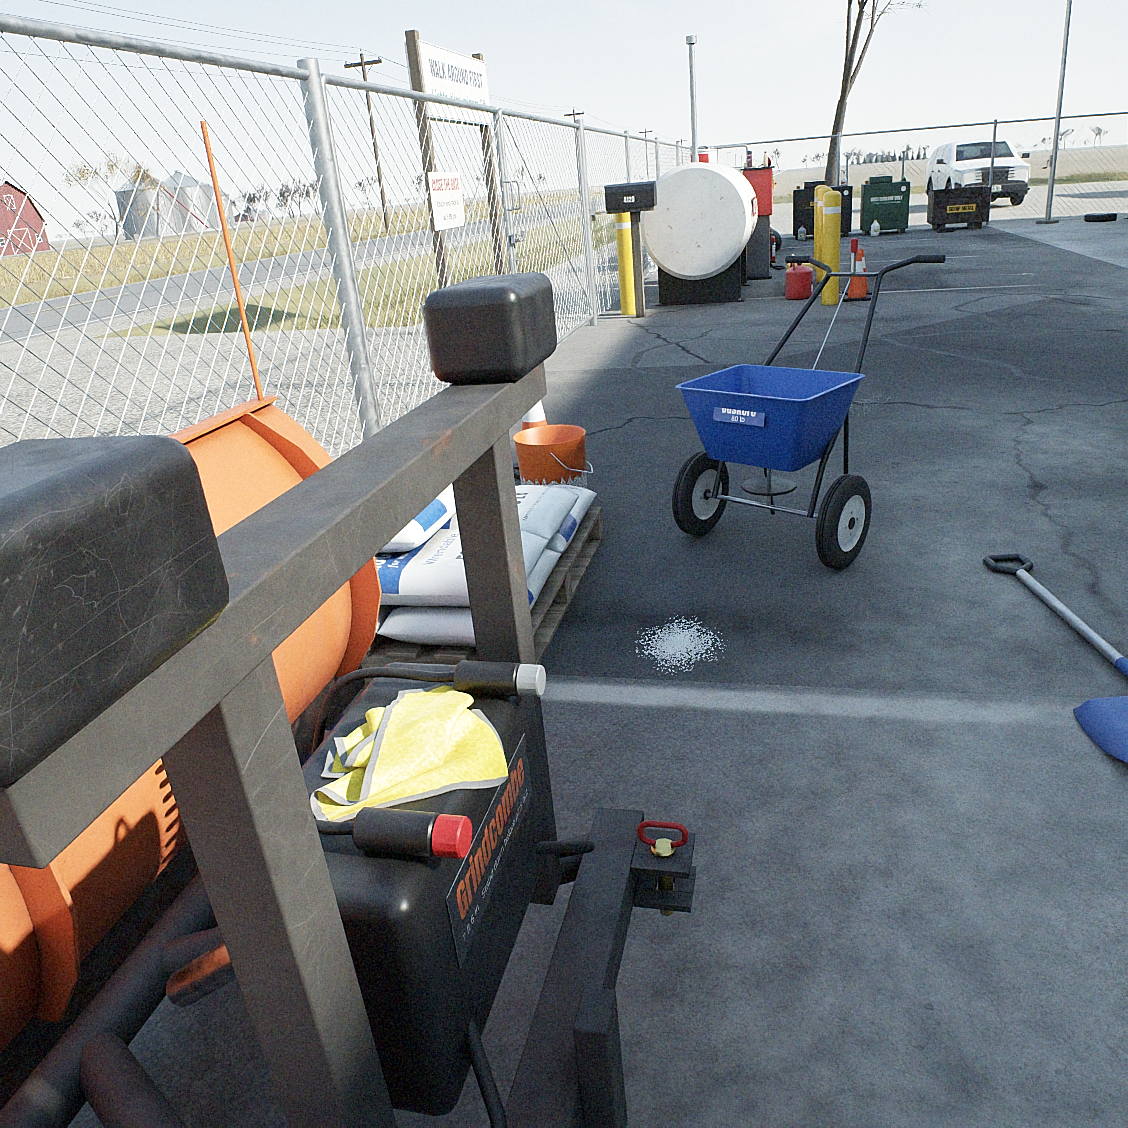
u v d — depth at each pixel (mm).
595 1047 974
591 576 3157
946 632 2570
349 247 3838
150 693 444
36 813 375
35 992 1233
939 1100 1289
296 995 618
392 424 883
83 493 380
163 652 428
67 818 392
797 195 16535
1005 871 1696
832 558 2928
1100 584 2761
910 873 1716
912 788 1948
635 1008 1489
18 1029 1243
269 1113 1361
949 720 2170
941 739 2102
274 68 3233
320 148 3584
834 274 3308
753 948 1584
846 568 3035
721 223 8929
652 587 3029
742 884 1731
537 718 1182
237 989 1592
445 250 11947
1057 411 4596
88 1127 1358
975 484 3688
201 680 484
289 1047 647
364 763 866
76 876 1254
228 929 605
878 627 2634
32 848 374
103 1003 1175
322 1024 633
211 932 1289
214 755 537
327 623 1954
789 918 1640
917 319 7537
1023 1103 1271
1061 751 2017
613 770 2106
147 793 1395
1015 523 3270
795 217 16700
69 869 1238
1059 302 7796
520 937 1655
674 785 2034
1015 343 6289
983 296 8453
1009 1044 1360
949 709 2213
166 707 456
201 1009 1556
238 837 563
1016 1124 1243
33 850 375
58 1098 1061
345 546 642
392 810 765
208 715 524
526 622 1127
